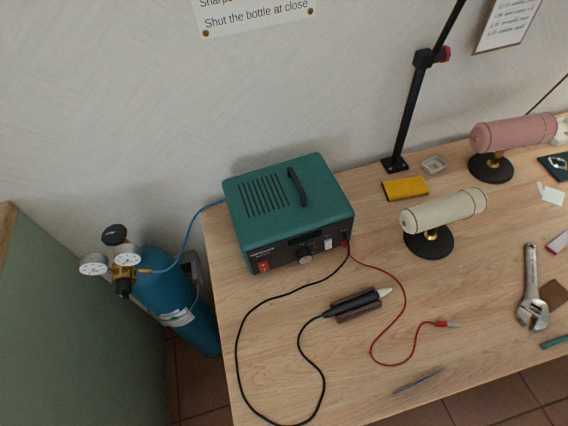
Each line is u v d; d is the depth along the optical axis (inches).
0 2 17.89
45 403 26.05
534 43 30.45
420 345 24.66
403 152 37.76
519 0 24.61
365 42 25.69
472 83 32.25
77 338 32.30
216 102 26.21
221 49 23.08
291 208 26.74
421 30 26.21
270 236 25.33
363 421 22.14
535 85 35.00
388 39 26.03
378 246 29.81
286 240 25.54
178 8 20.42
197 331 42.96
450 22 22.85
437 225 25.57
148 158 28.65
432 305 26.33
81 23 19.65
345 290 27.61
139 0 19.54
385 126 33.62
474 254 28.64
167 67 23.03
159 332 54.22
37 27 19.21
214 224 32.62
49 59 20.66
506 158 34.16
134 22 20.36
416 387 23.07
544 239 28.97
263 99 27.18
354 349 24.84
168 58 22.58
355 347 24.92
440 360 23.96
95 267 25.31
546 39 30.47
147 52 21.91
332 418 22.37
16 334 25.04
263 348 25.38
